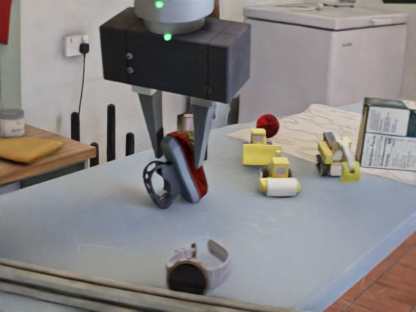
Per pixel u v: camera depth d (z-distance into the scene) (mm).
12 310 486
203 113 639
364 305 2184
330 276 566
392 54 3654
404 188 788
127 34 604
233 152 897
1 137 2318
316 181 801
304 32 3133
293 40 3184
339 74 3149
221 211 699
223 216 686
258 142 854
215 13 3116
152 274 559
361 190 776
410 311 2142
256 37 3321
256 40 3325
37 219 654
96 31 2722
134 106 3016
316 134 1001
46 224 644
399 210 719
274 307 475
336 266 585
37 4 2443
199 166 683
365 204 733
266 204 723
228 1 3395
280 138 971
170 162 688
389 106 820
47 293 501
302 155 895
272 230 657
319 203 732
